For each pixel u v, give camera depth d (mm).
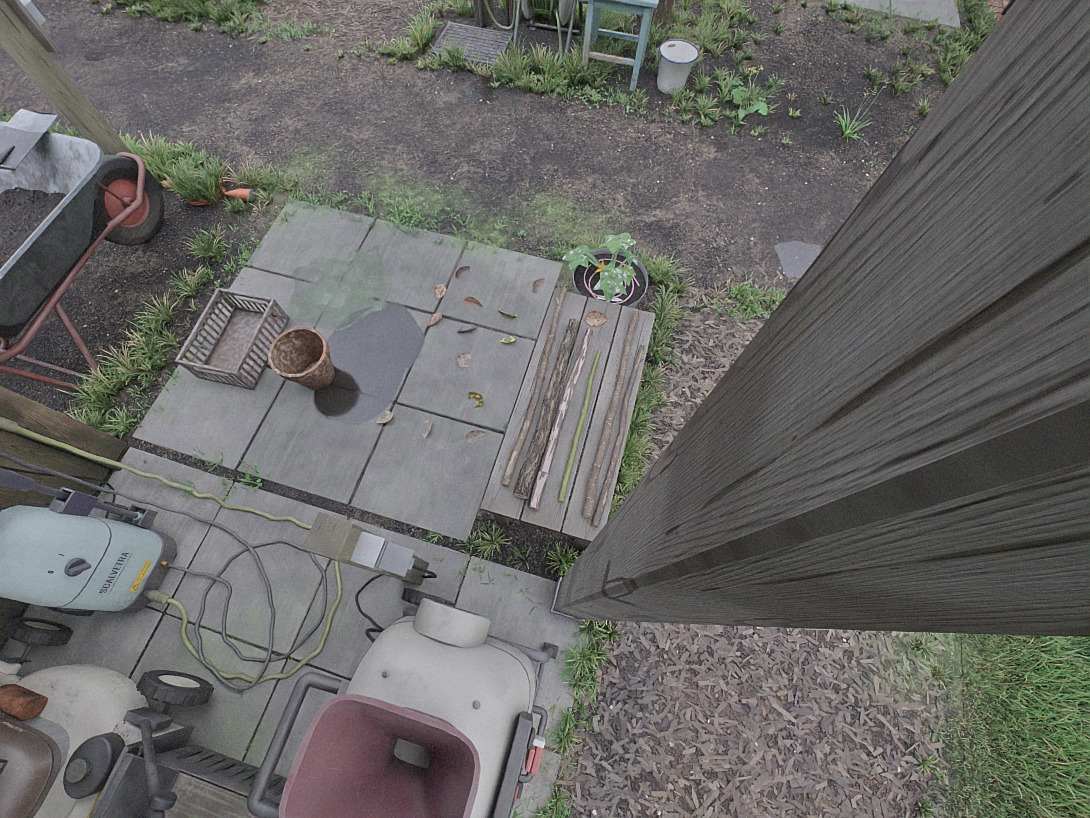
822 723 1536
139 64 2811
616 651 1614
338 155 2519
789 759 1496
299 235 2298
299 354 1958
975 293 83
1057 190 71
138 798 1173
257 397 1960
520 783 1450
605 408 1467
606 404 1473
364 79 2769
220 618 1634
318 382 1907
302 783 697
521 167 2499
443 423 1927
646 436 1918
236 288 2172
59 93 1946
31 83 2740
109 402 1946
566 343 1514
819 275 154
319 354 1989
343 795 744
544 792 1456
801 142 2606
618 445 1400
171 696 1378
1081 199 67
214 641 1606
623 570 381
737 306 2167
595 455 1408
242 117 2629
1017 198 79
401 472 1846
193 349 2046
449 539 1754
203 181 2316
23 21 1765
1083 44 73
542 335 1566
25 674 1554
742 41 2911
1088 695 1548
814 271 159
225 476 1832
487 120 2640
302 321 2108
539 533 1768
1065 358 63
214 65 2809
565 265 2250
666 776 1478
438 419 1934
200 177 2290
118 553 1469
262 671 1552
